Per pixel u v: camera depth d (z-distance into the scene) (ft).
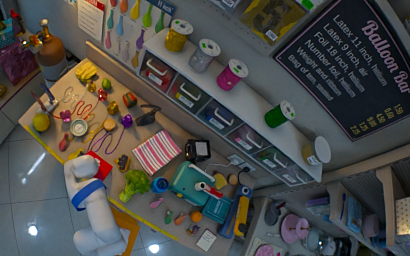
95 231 1.471
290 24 1.393
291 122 2.577
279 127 2.407
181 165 3.223
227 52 2.230
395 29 1.005
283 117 2.079
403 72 1.241
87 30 2.916
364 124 1.918
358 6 1.129
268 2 1.337
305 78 1.948
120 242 2.164
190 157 3.359
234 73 1.936
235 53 2.192
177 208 3.160
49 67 3.165
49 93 2.454
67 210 4.420
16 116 4.127
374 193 2.419
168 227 2.952
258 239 3.612
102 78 3.485
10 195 3.673
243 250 3.511
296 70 1.935
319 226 4.355
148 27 2.377
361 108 1.805
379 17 1.078
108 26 2.614
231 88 2.192
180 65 2.087
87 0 2.368
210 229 3.238
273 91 2.348
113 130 3.213
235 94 2.277
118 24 2.512
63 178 4.726
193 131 3.739
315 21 1.449
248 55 2.135
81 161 1.798
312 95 2.056
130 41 2.710
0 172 3.726
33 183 4.194
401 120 1.603
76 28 3.013
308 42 1.638
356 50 1.417
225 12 1.792
